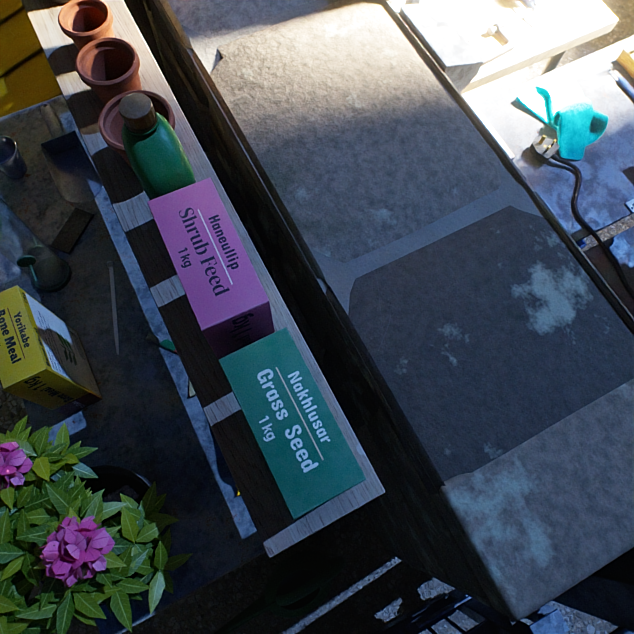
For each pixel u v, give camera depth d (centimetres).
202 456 94.4
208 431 95.9
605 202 113.2
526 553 66.8
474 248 81.9
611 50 128.3
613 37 245.3
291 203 85.2
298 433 44.4
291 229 83.6
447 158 87.8
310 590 136.3
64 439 66.0
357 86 92.8
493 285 79.8
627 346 77.0
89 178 113.9
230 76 93.5
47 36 88.8
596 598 78.0
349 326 77.8
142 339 101.8
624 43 129.2
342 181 85.9
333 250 82.2
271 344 47.1
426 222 84.7
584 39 132.4
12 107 162.1
